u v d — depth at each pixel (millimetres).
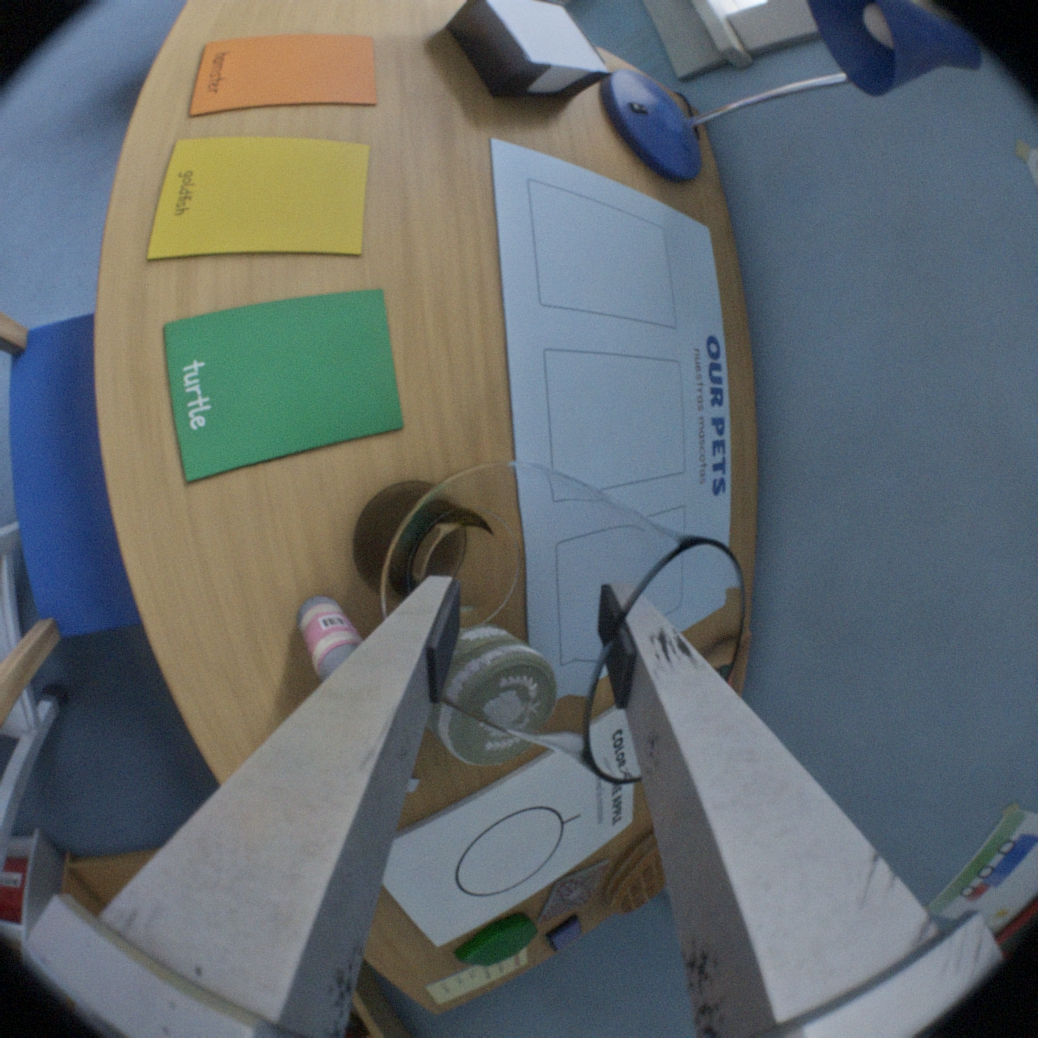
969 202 172
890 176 240
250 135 150
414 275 226
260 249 173
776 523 501
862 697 413
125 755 629
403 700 62
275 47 131
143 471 160
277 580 207
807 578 474
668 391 361
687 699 61
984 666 264
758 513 522
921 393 308
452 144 220
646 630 84
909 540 351
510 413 276
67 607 313
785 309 420
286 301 187
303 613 206
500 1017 497
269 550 203
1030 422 198
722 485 433
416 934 287
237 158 150
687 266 364
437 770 279
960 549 295
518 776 316
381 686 63
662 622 87
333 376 209
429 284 232
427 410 244
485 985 367
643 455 351
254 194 162
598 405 315
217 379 175
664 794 53
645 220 325
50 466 290
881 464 368
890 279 298
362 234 204
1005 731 221
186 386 166
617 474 335
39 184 308
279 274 184
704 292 383
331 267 199
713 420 409
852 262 328
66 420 297
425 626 83
